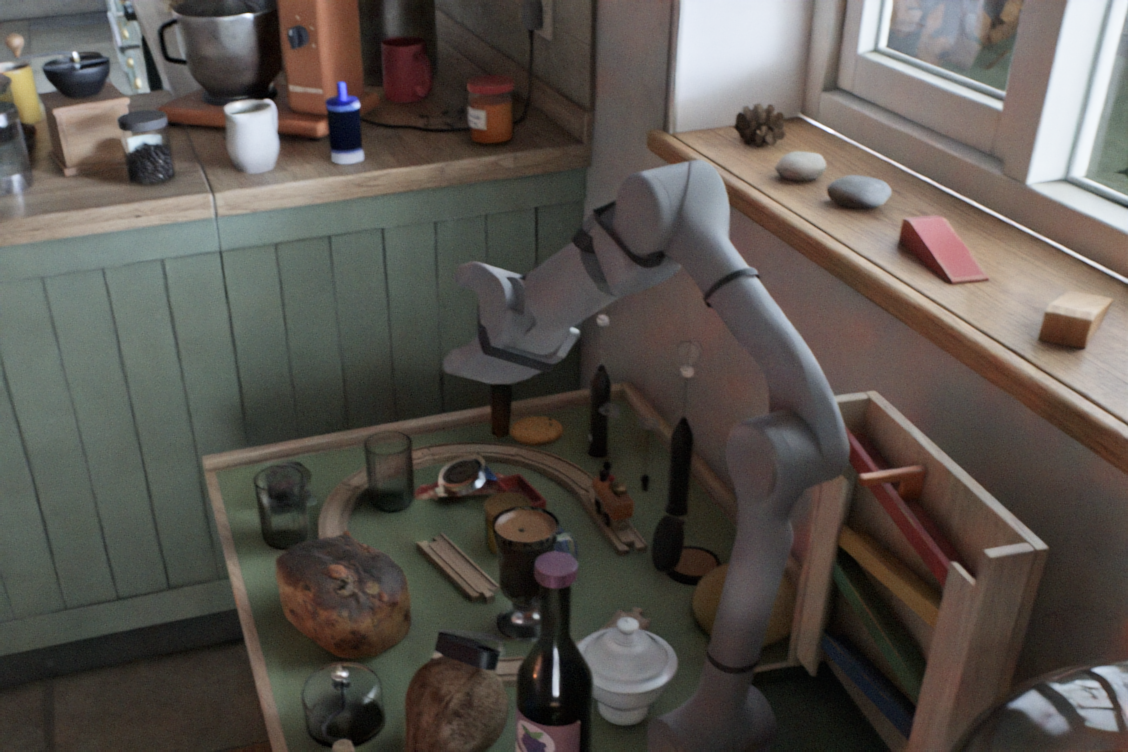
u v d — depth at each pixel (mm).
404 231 1986
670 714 1178
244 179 1892
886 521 1201
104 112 1922
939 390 1232
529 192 2005
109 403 2003
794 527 1576
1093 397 1035
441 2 2608
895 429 1159
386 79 2211
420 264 2025
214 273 1936
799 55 1697
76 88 1901
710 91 1689
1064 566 1104
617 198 1015
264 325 2005
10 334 1897
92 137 1932
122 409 2014
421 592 1574
